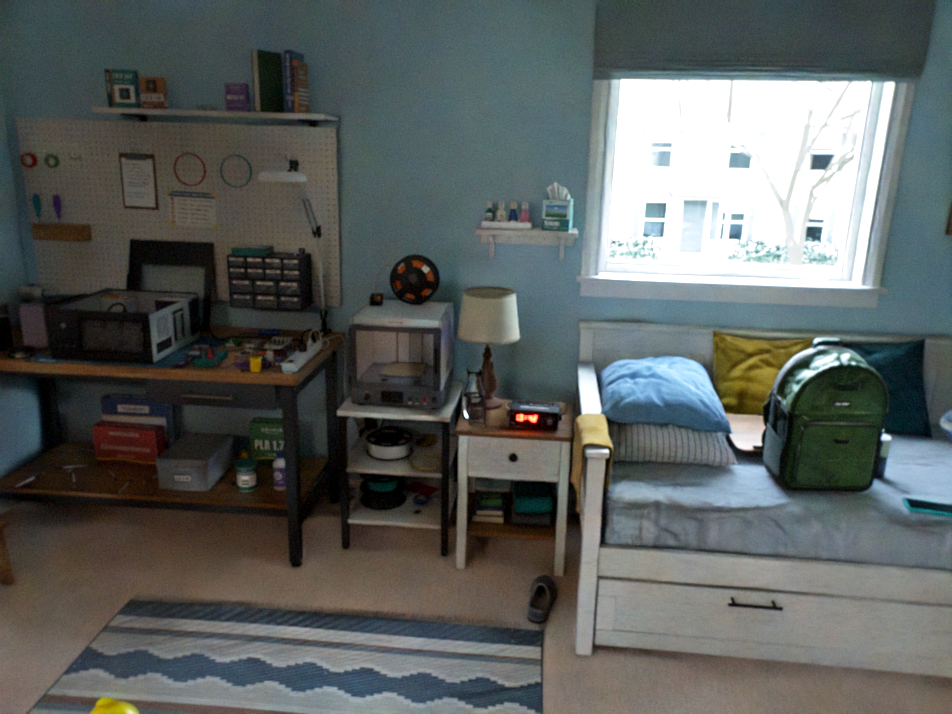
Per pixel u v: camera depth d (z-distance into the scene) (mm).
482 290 3178
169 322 3008
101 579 2966
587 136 3153
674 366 2958
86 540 3242
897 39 2912
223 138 3274
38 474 3353
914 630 2466
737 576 2469
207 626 2690
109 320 2869
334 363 3416
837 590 2448
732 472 2682
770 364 3142
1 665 2493
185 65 3232
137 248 3430
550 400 3473
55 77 3298
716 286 3221
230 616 2747
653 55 3003
